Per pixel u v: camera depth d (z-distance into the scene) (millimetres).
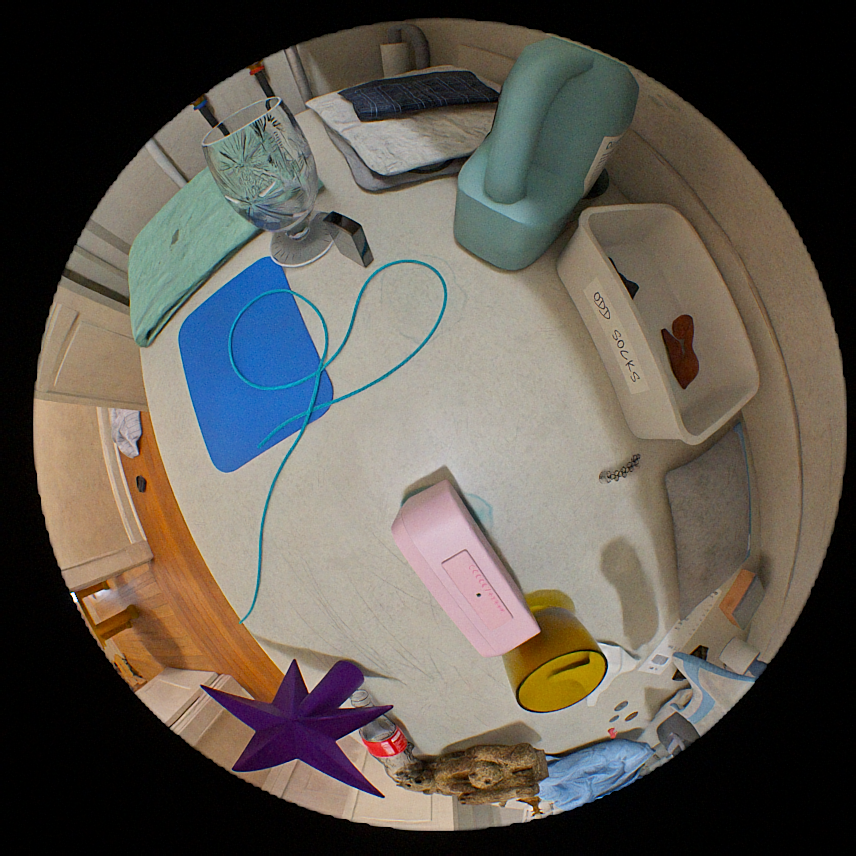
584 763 183
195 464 241
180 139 198
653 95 86
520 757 170
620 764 162
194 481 240
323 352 246
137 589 1090
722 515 196
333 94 223
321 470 242
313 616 237
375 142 207
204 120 199
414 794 405
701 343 239
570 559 240
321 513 241
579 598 239
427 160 212
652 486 243
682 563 215
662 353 245
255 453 238
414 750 229
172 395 243
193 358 241
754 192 80
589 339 248
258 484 241
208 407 240
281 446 243
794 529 160
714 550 195
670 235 208
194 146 257
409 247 250
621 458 244
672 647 235
